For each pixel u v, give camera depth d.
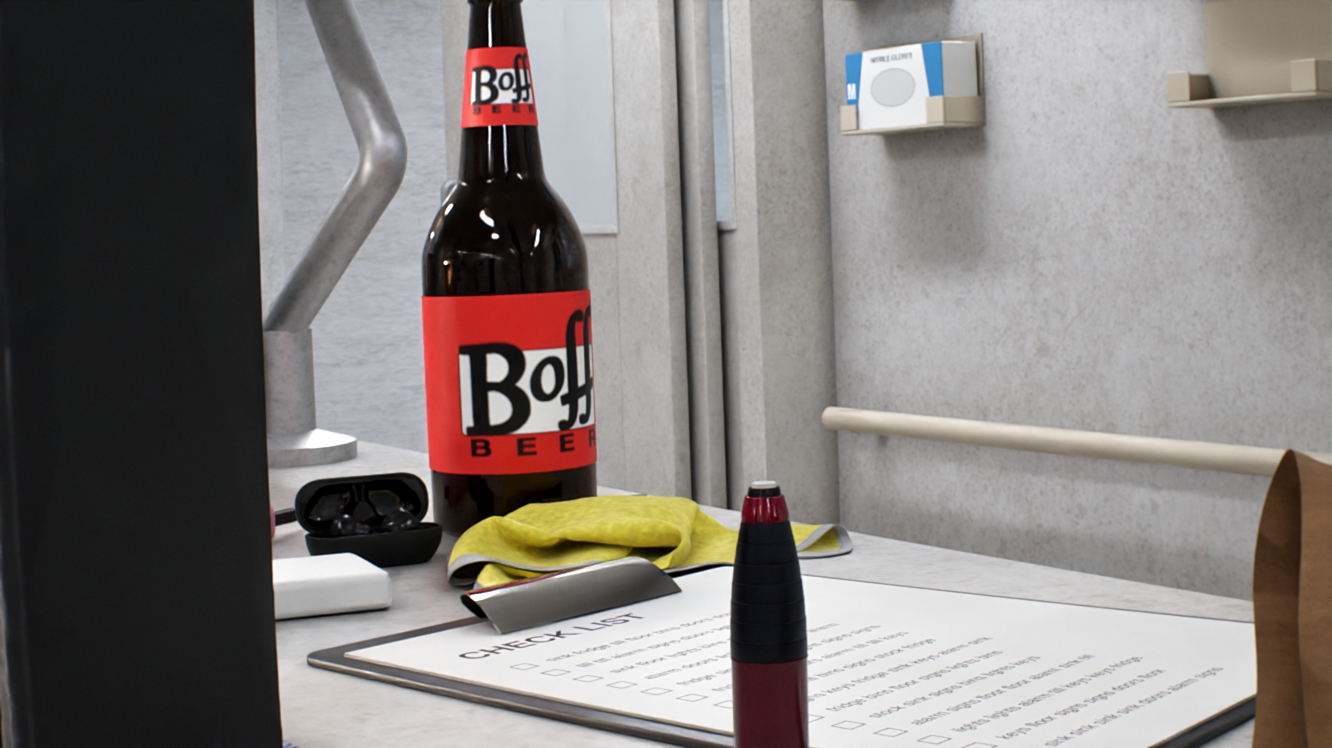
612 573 0.781
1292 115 2.401
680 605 0.764
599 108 3.617
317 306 1.322
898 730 0.562
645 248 3.484
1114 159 2.678
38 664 0.454
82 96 0.472
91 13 0.474
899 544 0.912
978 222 2.930
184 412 0.509
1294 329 2.422
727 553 0.893
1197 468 2.491
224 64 0.526
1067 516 2.802
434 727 0.603
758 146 3.159
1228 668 0.613
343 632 0.754
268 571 0.543
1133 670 0.619
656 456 3.496
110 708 0.478
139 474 0.491
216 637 0.520
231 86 0.529
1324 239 2.371
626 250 3.540
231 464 0.528
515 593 0.743
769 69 3.167
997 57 2.868
